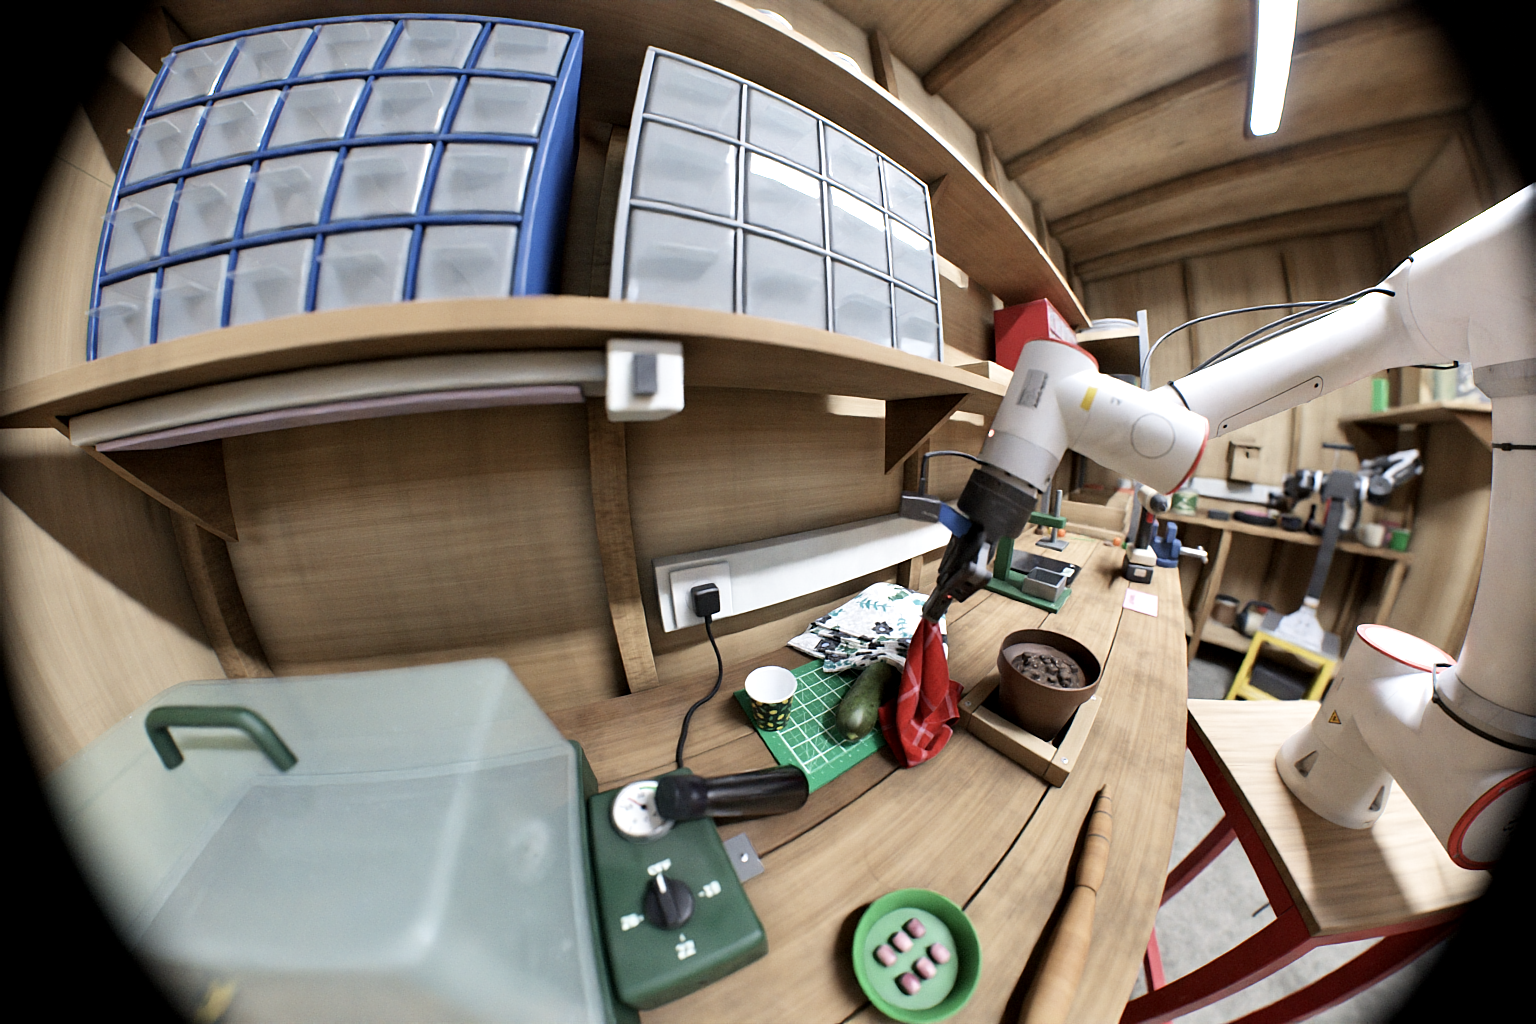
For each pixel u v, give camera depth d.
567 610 0.370
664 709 0.363
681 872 0.139
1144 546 0.584
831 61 0.204
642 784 0.203
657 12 0.135
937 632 0.329
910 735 0.298
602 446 0.343
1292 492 0.620
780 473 0.519
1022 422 0.250
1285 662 0.559
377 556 0.231
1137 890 0.086
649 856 0.147
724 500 0.475
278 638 0.142
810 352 0.246
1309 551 0.630
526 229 0.149
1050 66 0.430
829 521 0.586
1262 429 0.858
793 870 0.176
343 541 0.205
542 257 0.192
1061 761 0.212
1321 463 0.572
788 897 0.153
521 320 0.138
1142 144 0.547
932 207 0.415
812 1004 0.077
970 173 0.353
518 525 0.330
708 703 0.380
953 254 0.603
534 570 0.344
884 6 0.383
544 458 0.339
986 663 0.424
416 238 0.111
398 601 0.247
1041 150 0.748
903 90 0.565
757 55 0.197
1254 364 0.143
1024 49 0.408
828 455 0.565
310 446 0.173
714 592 0.399
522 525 0.332
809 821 0.222
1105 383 0.204
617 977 0.068
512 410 0.311
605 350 0.205
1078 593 0.583
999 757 0.260
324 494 0.188
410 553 0.256
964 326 0.763
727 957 0.090
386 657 0.234
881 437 0.630
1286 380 0.118
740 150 0.214
